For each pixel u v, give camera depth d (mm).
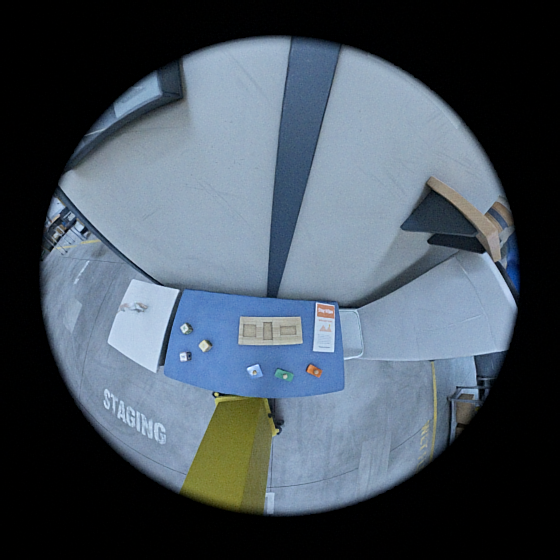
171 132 90
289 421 527
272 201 232
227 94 64
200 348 360
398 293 418
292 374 374
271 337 442
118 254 347
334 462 317
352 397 622
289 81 51
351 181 176
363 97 54
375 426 460
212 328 431
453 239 160
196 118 84
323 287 592
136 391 402
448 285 203
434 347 210
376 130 89
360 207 220
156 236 299
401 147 95
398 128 72
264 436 295
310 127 104
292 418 541
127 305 327
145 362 294
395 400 564
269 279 510
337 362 413
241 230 302
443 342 184
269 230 302
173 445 268
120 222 217
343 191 197
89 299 581
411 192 155
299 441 441
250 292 688
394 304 432
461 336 132
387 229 256
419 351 261
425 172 109
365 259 378
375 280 509
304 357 418
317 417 547
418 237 251
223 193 211
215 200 223
